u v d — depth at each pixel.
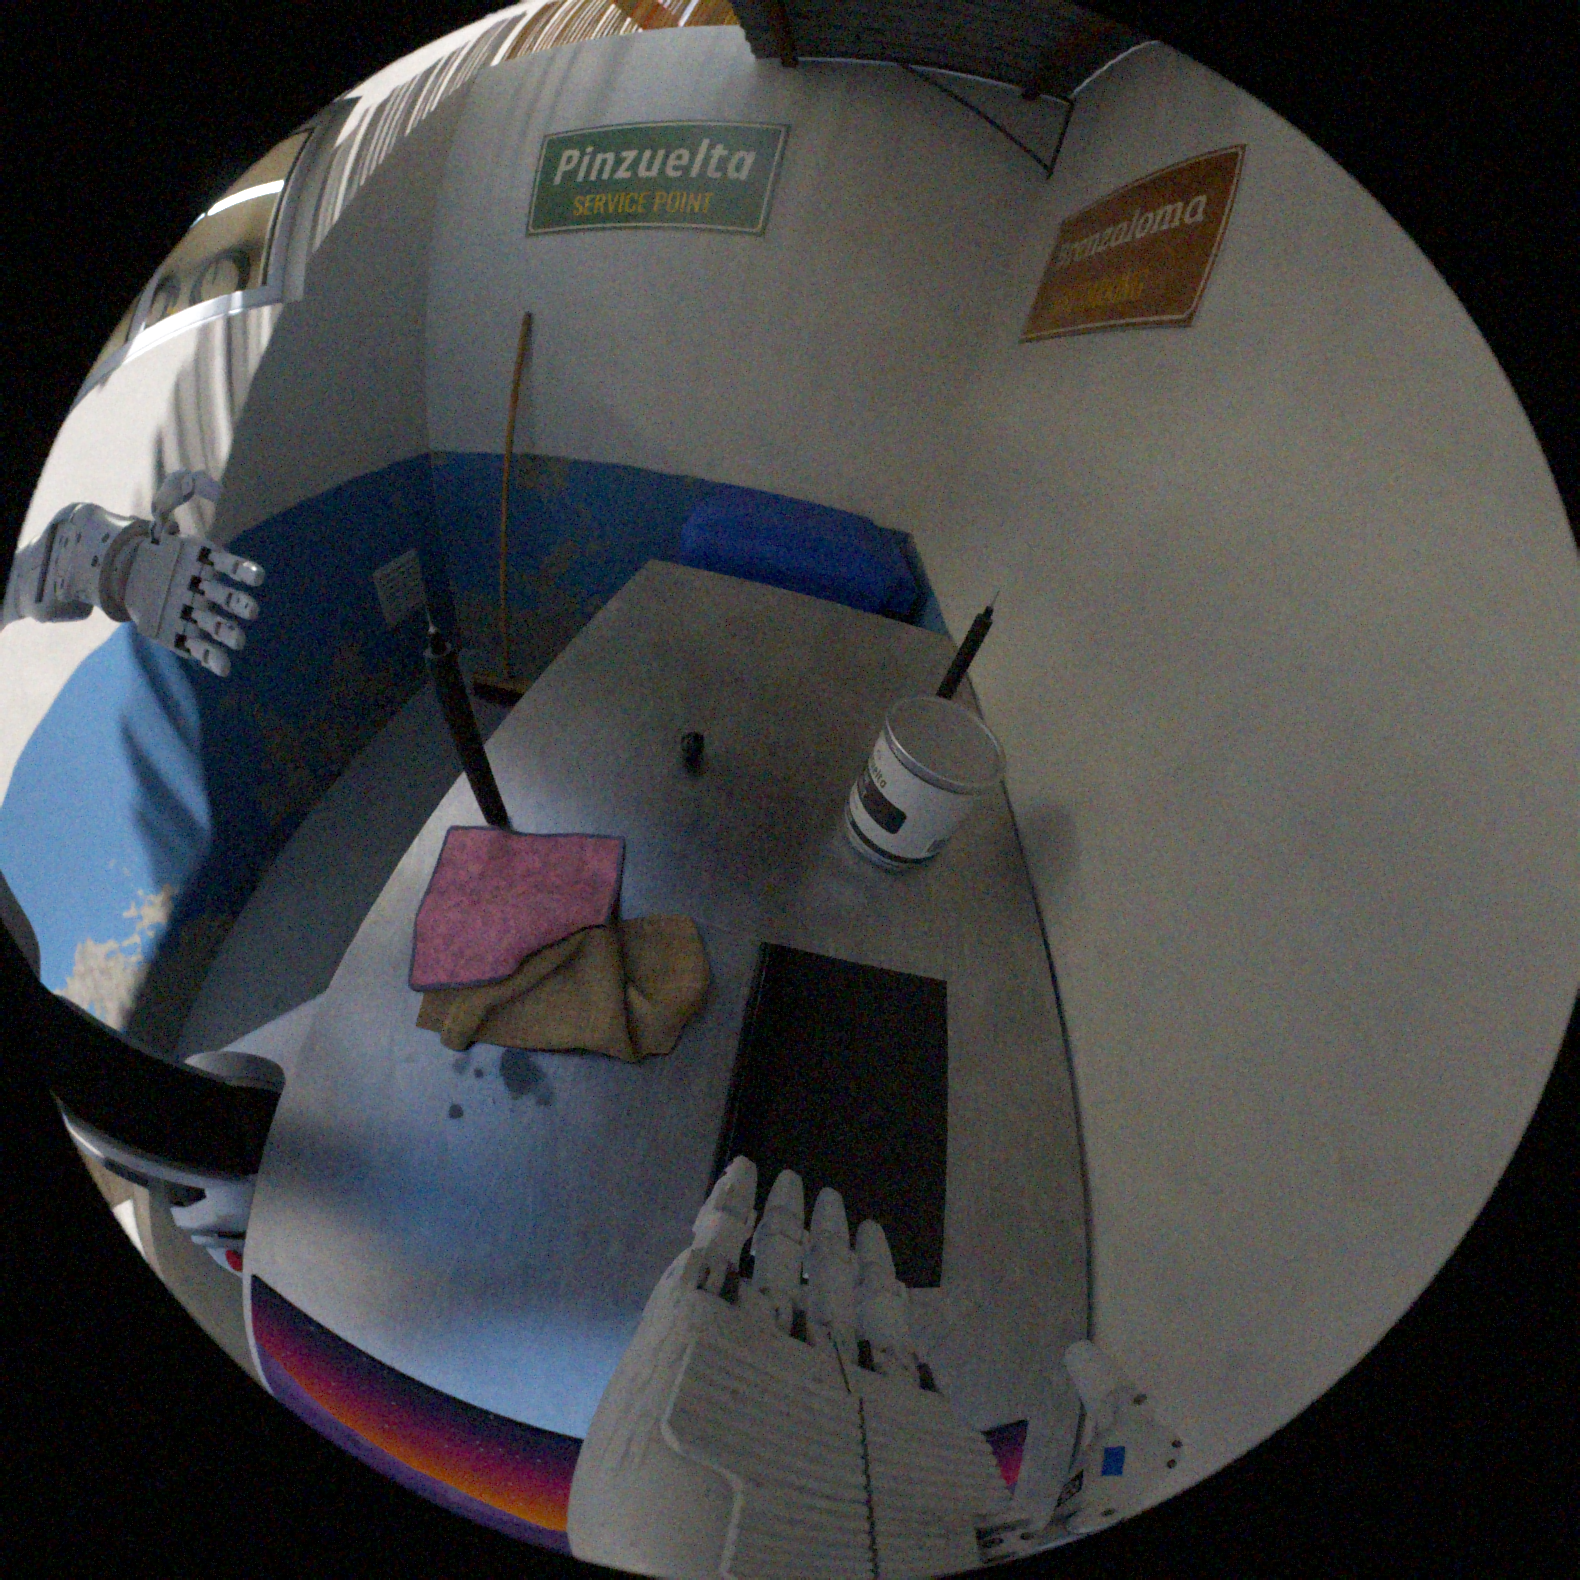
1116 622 0.375
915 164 0.552
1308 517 0.172
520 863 0.305
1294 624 0.191
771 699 0.518
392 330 0.712
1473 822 0.071
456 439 1.104
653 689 0.482
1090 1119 0.261
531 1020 0.233
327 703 1.033
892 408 1.040
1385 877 0.118
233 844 0.724
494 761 0.365
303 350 0.484
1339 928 0.138
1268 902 0.187
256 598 0.681
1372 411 0.100
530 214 0.624
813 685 0.558
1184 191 0.165
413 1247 0.126
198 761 0.591
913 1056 0.277
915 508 1.233
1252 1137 0.140
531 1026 0.230
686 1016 0.266
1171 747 0.291
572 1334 0.124
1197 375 0.252
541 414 1.074
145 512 0.273
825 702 0.540
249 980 0.660
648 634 0.554
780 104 0.438
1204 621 0.269
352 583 1.011
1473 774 0.073
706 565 0.887
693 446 1.154
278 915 0.802
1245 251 0.141
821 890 0.361
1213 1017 0.200
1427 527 0.087
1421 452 0.075
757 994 0.287
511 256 0.713
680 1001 0.255
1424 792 0.102
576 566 1.442
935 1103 0.256
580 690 0.454
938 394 0.997
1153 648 0.323
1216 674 0.255
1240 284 0.166
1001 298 0.762
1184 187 0.161
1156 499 0.324
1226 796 0.235
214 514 0.470
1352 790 0.146
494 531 1.346
